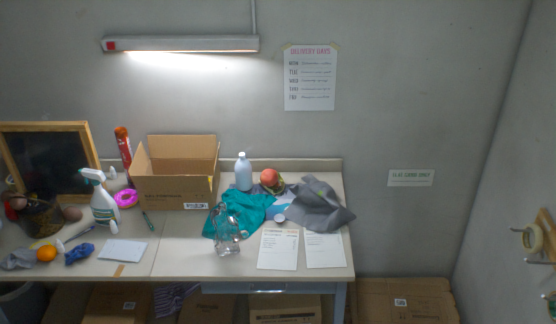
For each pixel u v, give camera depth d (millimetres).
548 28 1700
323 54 1950
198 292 2542
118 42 1878
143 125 2166
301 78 2015
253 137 2197
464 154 2240
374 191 2380
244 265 1856
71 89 2061
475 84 2024
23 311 2522
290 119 2138
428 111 2105
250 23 1879
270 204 2114
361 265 2702
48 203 1904
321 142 2209
